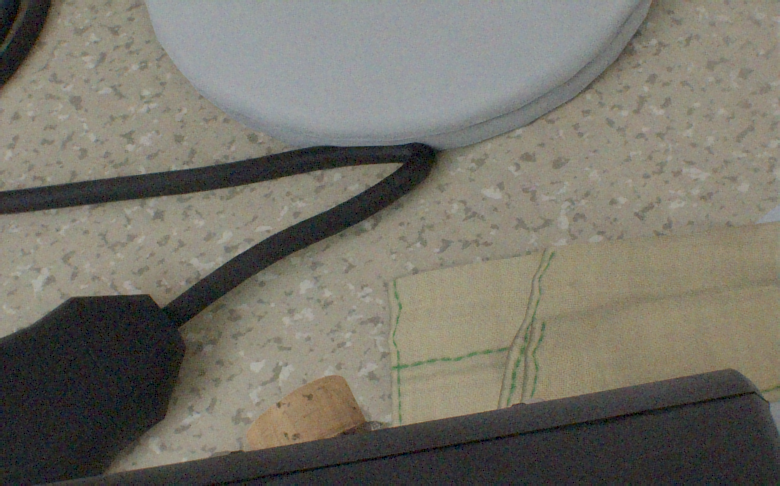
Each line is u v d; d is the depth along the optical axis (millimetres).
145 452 303
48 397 295
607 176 326
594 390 288
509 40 330
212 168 335
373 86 328
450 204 328
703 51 342
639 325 294
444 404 295
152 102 355
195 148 346
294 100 328
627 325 295
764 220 314
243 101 332
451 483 120
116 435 296
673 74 339
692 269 302
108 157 348
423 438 125
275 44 338
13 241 338
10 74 363
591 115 336
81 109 357
